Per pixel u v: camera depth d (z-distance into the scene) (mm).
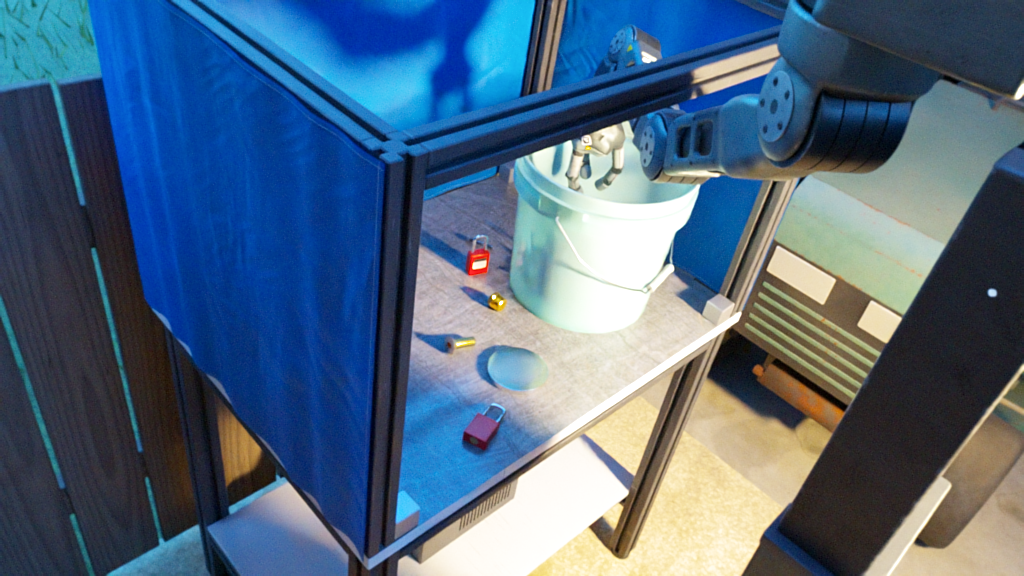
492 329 1345
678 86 895
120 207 1267
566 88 791
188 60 824
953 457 640
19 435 1369
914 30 544
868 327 1820
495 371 1252
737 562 2015
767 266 1964
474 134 686
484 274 1462
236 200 865
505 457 1134
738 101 791
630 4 1438
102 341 1382
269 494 1692
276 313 886
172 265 1124
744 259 1408
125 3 900
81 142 1168
